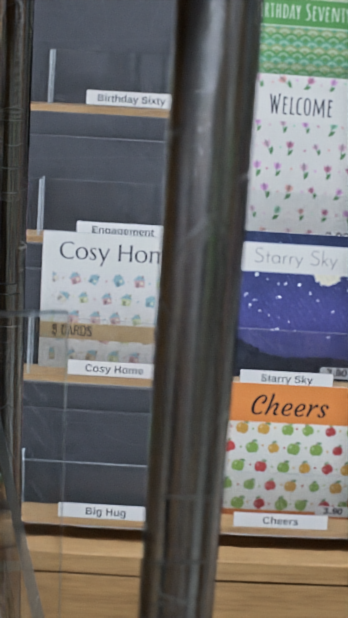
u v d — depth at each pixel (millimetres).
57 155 1682
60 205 1694
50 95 1732
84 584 1606
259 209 1695
